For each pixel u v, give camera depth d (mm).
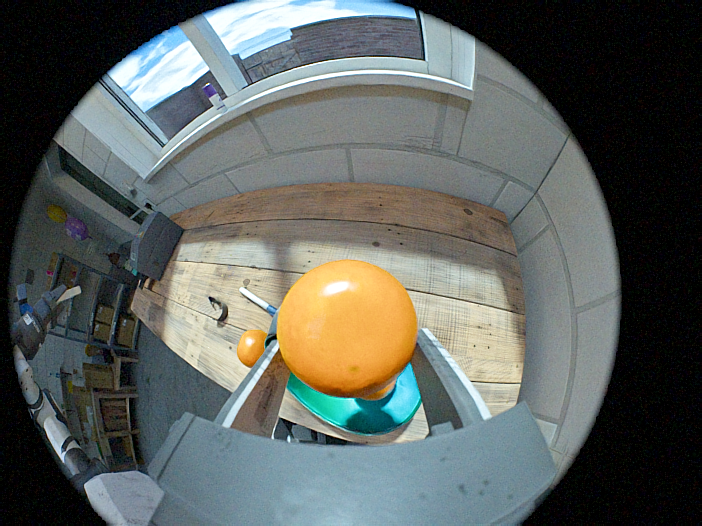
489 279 228
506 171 154
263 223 414
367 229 327
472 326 221
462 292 242
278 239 381
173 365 1523
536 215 150
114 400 1228
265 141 306
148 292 528
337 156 322
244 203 472
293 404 268
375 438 215
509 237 226
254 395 58
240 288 354
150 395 1541
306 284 66
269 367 73
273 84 204
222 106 212
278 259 363
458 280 249
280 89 160
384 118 198
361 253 316
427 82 86
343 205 362
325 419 189
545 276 148
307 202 394
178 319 412
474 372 198
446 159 226
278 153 341
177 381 1447
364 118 211
